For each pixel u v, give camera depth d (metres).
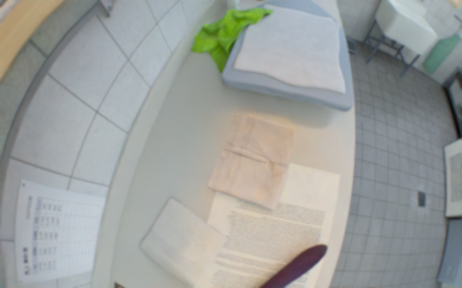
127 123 0.409
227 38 0.526
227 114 0.485
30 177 0.166
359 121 1.349
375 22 1.256
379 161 1.226
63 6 0.130
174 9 0.421
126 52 0.327
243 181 0.417
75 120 0.253
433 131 1.237
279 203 0.403
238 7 0.645
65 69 0.196
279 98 0.488
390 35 1.059
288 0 0.553
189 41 0.546
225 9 0.668
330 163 0.420
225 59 0.547
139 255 0.385
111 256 0.377
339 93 0.394
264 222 0.393
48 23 0.121
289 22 0.495
